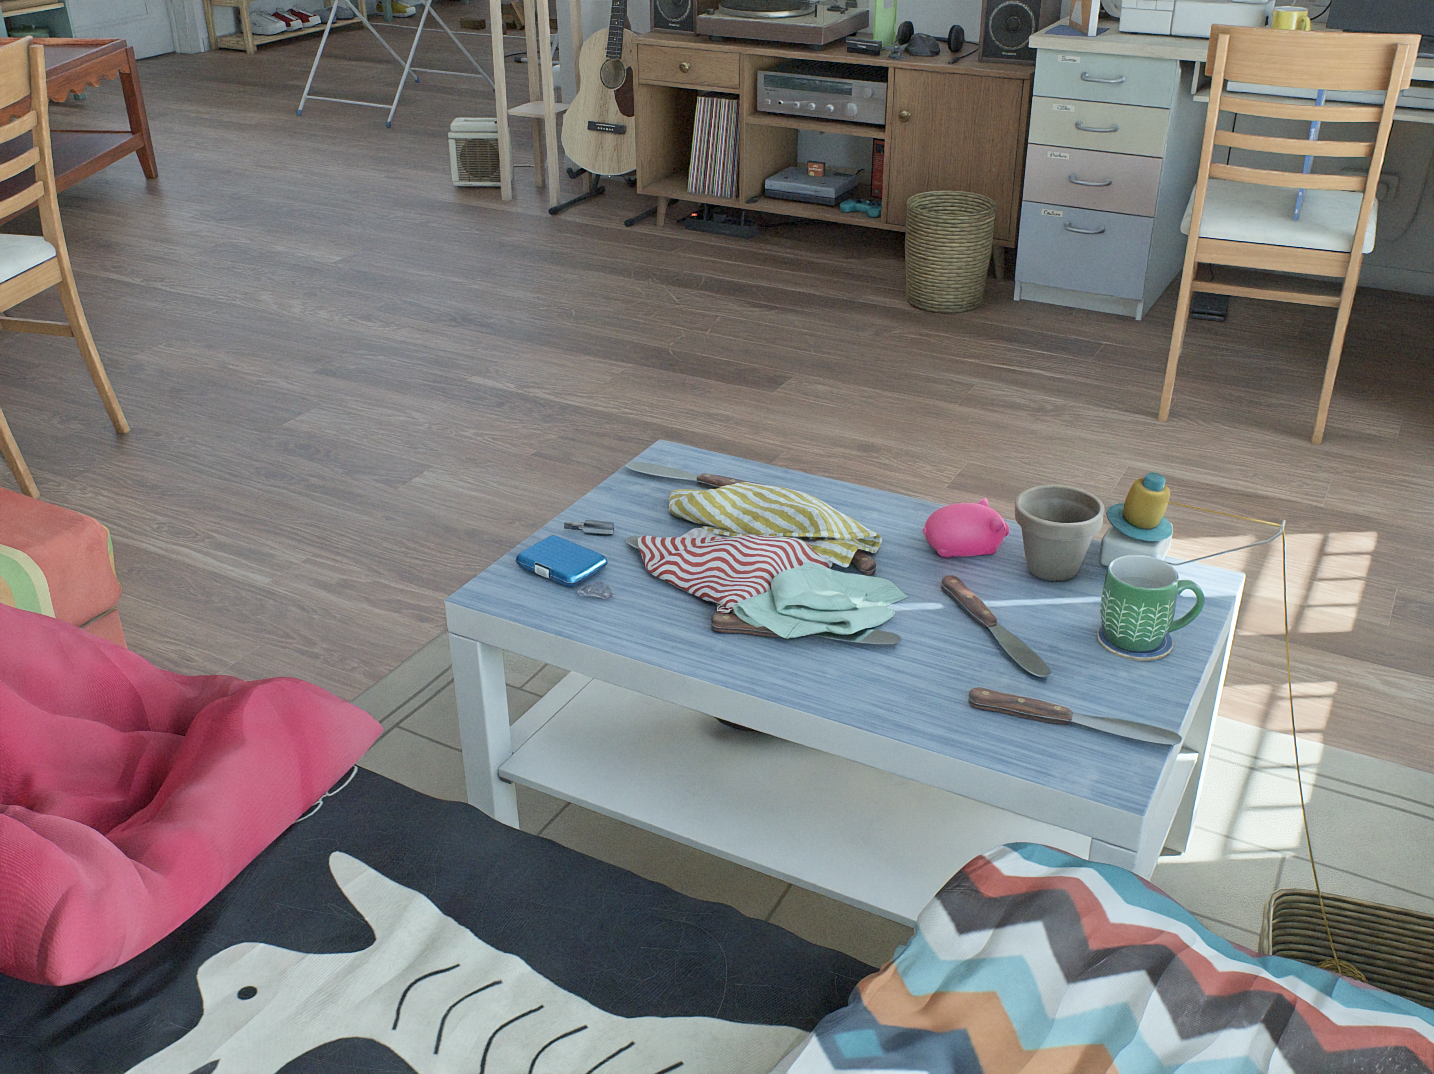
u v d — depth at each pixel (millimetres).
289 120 6218
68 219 4915
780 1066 1101
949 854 1780
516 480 3126
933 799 1873
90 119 6266
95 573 2032
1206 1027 1097
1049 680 1654
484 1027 1289
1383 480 3092
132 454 3257
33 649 1557
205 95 6689
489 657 1859
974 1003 1145
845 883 1736
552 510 3000
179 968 1344
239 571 2787
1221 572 1867
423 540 2891
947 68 4022
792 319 3995
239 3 7466
